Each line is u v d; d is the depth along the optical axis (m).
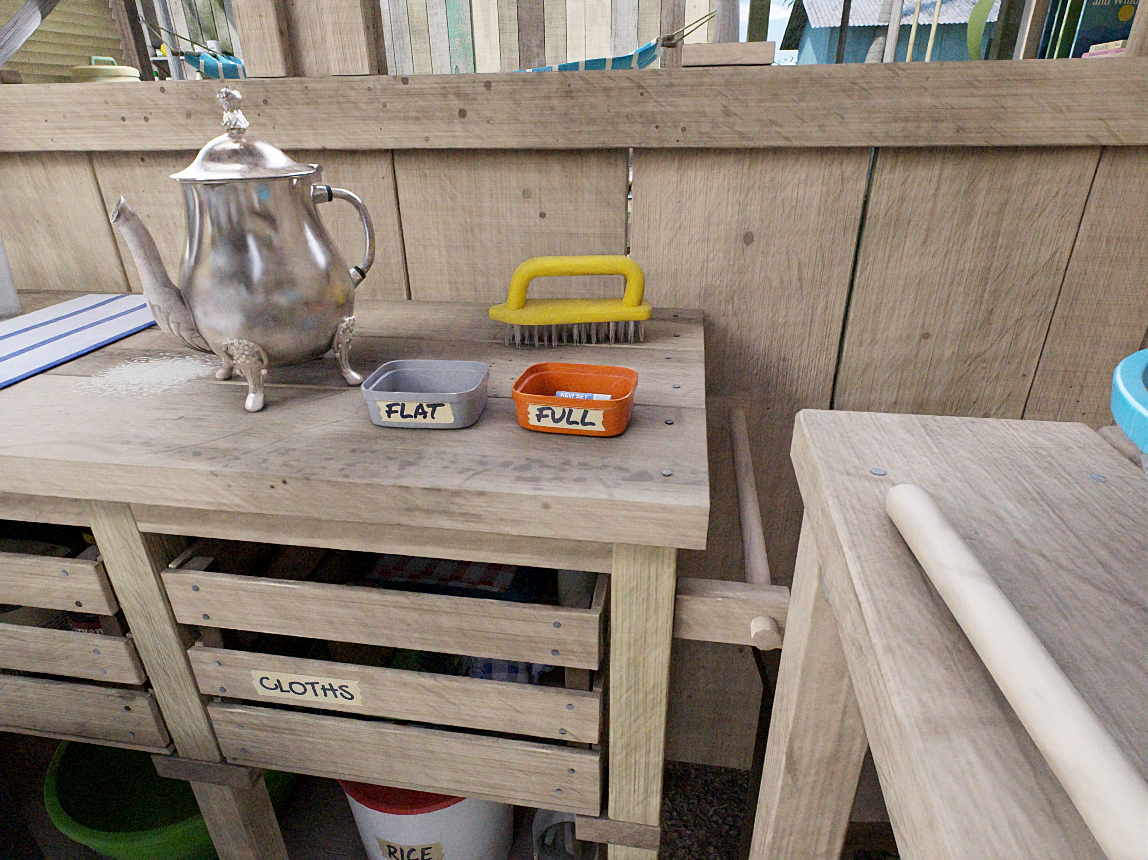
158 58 6.427
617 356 0.677
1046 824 0.143
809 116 0.703
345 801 0.975
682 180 0.782
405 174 0.830
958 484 0.272
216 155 0.512
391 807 0.728
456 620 0.522
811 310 0.822
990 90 0.667
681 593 0.497
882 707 0.183
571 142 0.751
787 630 0.394
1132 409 0.186
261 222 0.519
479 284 0.876
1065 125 0.670
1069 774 0.134
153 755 0.666
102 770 0.980
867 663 0.199
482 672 0.645
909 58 5.614
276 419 0.548
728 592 0.497
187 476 0.478
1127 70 0.643
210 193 0.507
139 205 0.902
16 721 0.678
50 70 3.189
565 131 0.747
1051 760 0.141
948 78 0.669
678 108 0.719
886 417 0.332
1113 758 0.132
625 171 0.788
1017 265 0.762
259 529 0.519
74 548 0.840
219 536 0.529
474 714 0.565
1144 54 0.662
